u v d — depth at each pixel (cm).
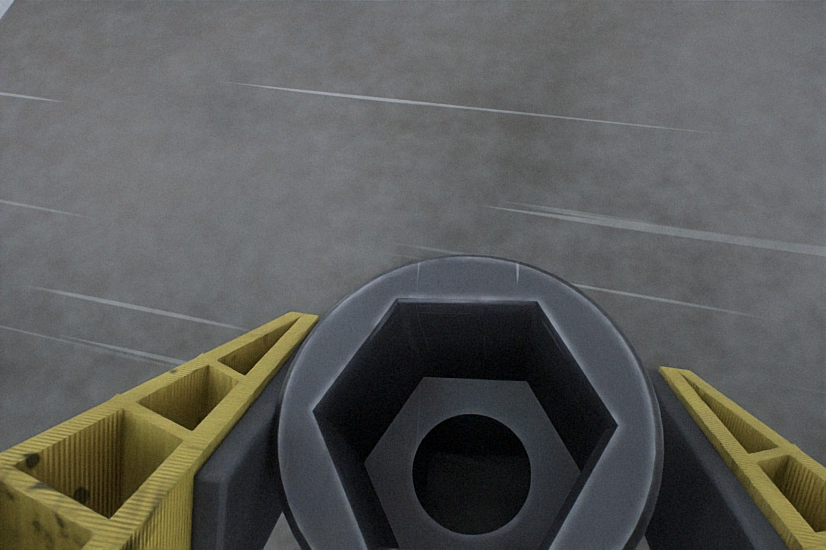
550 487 5.9
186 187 10.9
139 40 12.9
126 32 13.0
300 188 10.6
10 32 13.5
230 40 12.5
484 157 10.4
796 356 8.3
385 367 5.4
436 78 11.4
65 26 13.4
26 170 11.6
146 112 11.9
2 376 9.6
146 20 13.1
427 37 11.9
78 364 9.6
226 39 12.5
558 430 6.0
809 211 9.2
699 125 10.2
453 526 7.8
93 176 11.3
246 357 5.9
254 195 10.6
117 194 11.0
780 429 7.9
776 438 5.3
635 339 8.7
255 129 11.3
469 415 6.5
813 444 7.8
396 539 5.8
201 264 10.1
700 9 11.3
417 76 11.4
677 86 10.6
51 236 10.8
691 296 8.9
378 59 11.8
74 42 13.1
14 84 12.7
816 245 9.0
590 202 9.8
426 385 6.4
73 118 12.0
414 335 5.6
